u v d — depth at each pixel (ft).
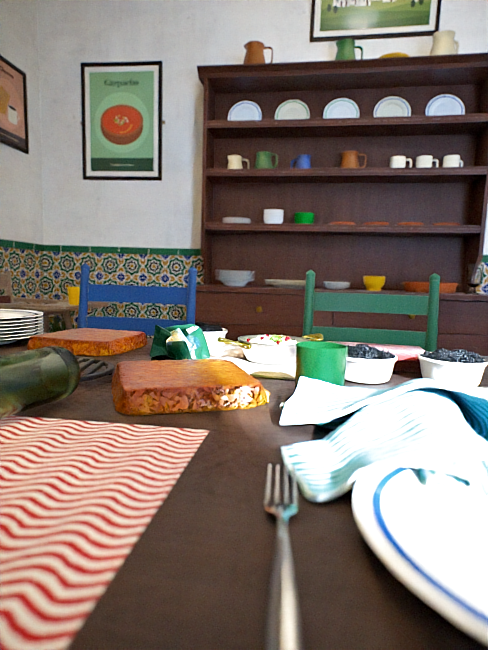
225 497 1.117
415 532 0.901
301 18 8.812
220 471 1.263
